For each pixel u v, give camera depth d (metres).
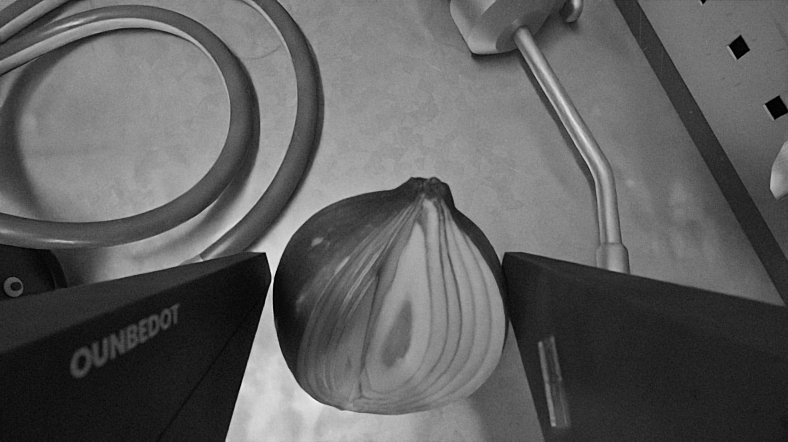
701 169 0.269
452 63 0.292
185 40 0.302
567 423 0.078
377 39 0.298
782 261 0.240
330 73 0.293
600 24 0.295
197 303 0.076
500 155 0.276
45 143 0.287
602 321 0.066
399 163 0.276
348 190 0.273
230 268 0.092
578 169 0.272
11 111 0.294
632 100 0.281
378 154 0.278
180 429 0.070
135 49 0.302
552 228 0.264
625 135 0.276
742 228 0.259
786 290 0.244
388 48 0.296
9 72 0.301
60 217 0.275
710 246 0.258
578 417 0.075
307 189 0.274
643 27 0.280
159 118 0.289
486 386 0.244
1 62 0.276
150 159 0.282
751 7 0.208
